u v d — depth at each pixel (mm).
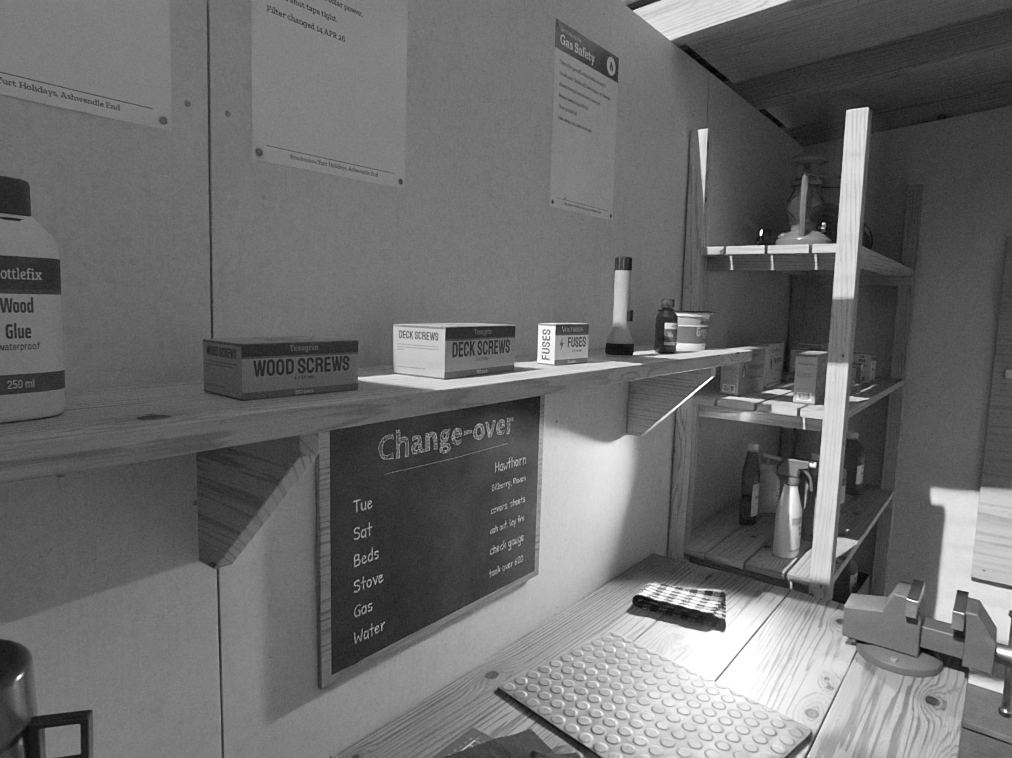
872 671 1034
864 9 1443
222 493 612
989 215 1948
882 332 2140
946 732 888
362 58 755
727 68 1741
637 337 1365
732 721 892
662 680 988
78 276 546
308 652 769
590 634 1132
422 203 852
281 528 726
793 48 1631
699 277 1489
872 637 1071
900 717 918
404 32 800
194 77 607
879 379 2022
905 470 2126
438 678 959
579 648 1075
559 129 1078
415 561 887
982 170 1950
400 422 843
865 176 1290
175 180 602
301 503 744
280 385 535
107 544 583
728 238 1732
